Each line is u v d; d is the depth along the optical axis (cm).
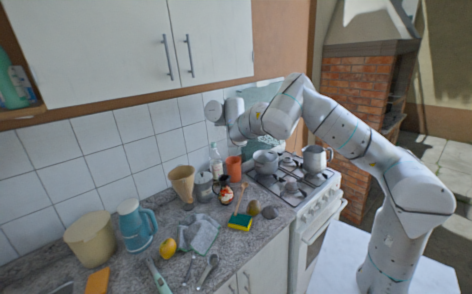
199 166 122.4
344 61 169.6
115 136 88.4
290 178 131.1
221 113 89.1
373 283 60.6
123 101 87.9
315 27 167.5
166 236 91.7
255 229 91.9
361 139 52.0
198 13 71.2
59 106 52.9
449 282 64.7
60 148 77.0
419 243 49.6
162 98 98.6
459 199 221.1
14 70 56.1
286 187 118.8
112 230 84.4
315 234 109.3
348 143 52.9
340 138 53.1
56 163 77.3
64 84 52.5
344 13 171.5
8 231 73.0
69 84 53.2
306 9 154.3
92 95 56.9
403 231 49.7
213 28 76.3
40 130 72.2
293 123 53.3
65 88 52.8
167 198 111.5
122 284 73.2
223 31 79.4
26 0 45.0
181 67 71.8
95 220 79.8
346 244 79.6
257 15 124.8
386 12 146.1
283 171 138.5
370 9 155.4
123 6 56.7
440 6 323.9
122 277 75.6
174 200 114.6
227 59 83.8
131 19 58.7
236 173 123.6
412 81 377.3
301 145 199.3
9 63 54.5
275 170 130.0
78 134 79.6
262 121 56.5
